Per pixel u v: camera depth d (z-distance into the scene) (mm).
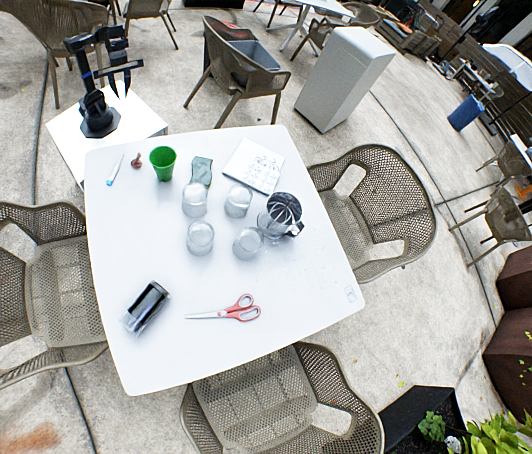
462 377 1634
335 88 1777
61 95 1570
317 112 2037
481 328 1924
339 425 1256
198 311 659
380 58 1507
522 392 1496
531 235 1491
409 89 3362
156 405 1052
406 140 2632
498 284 2217
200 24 2481
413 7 5385
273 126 1014
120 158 761
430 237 1025
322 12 3688
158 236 706
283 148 980
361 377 1428
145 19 2298
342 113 2083
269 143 969
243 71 1251
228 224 786
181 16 2486
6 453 757
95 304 814
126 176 744
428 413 1039
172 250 703
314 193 935
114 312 587
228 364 624
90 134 934
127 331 579
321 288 792
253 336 674
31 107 1439
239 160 875
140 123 1041
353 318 1580
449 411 1117
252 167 882
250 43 1532
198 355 612
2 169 1200
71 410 873
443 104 3716
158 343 593
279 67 1472
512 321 1867
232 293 706
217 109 1950
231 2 2793
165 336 606
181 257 703
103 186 708
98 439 859
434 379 1556
